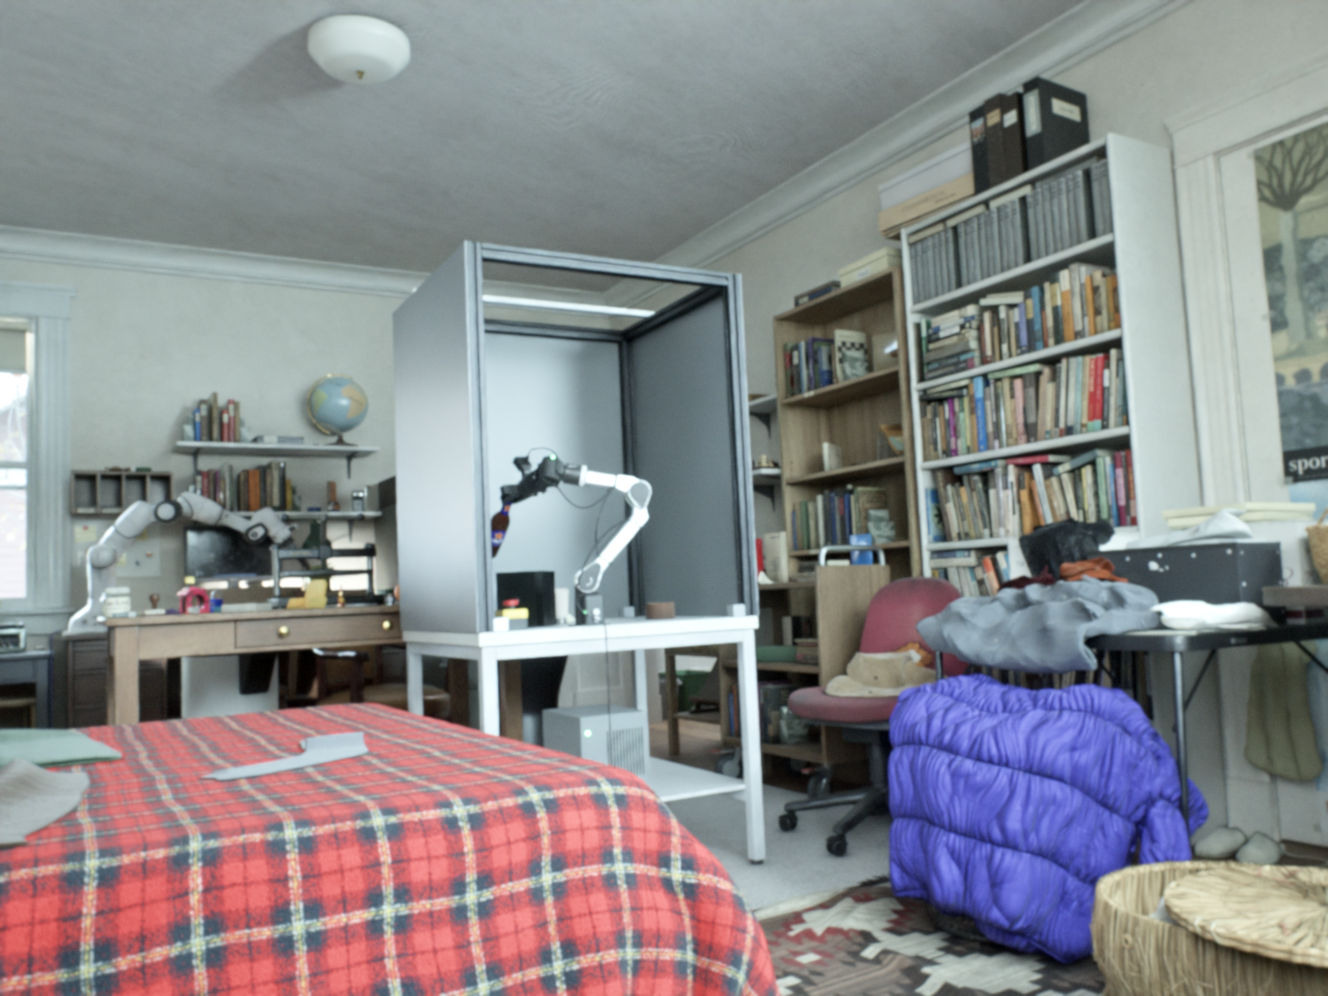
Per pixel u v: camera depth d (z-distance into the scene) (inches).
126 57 139.72
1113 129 138.73
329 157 173.71
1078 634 90.08
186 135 163.31
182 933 38.51
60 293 203.95
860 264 165.74
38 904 36.93
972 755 86.69
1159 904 67.15
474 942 43.10
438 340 117.18
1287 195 118.91
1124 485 124.23
